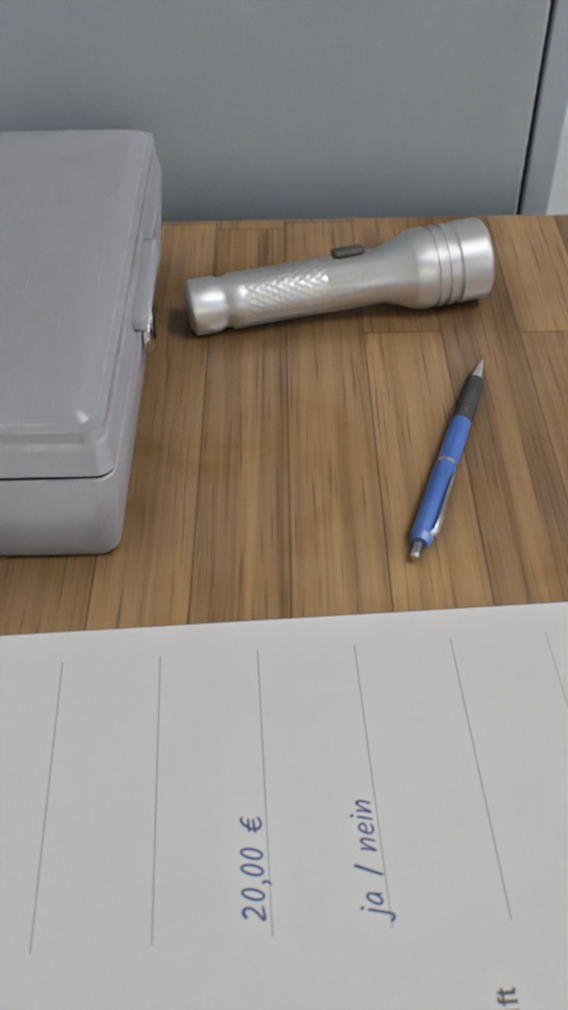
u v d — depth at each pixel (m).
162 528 0.448
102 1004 0.309
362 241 0.611
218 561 0.434
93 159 0.516
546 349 0.534
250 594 0.421
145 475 0.472
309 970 0.315
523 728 0.374
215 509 0.456
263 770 0.364
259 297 0.530
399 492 0.462
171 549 0.439
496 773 0.362
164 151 0.641
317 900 0.331
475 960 0.317
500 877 0.335
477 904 0.329
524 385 0.513
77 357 0.402
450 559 0.433
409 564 0.431
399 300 0.544
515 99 0.619
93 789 0.360
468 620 0.409
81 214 0.479
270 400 0.508
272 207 0.670
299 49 0.596
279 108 0.622
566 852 0.341
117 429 0.406
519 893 0.331
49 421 0.380
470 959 0.317
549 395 0.508
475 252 0.531
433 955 0.318
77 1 0.576
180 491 0.464
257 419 0.498
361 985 0.312
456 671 0.392
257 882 0.335
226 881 0.336
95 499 0.404
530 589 0.421
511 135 0.636
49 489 0.399
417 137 0.636
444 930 0.323
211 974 0.315
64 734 0.375
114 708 0.383
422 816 0.350
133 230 0.478
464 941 0.321
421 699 0.384
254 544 0.441
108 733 0.375
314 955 0.318
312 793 0.357
